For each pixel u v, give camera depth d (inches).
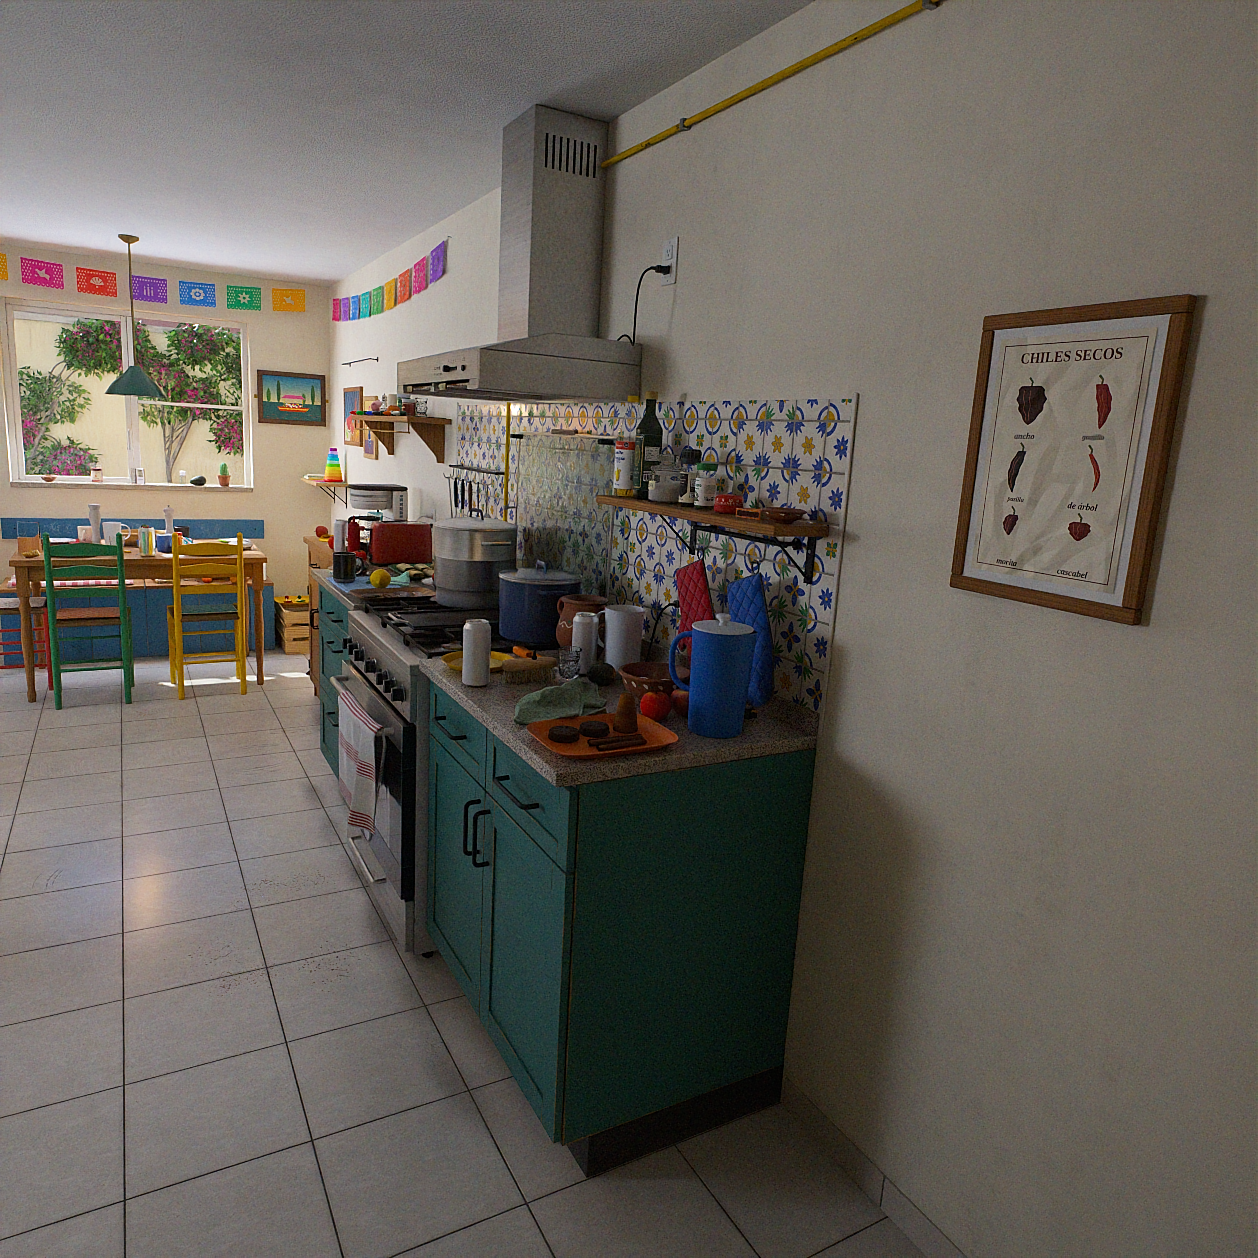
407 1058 85.72
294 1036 87.85
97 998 91.76
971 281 60.32
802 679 77.28
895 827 68.78
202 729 172.26
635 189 98.12
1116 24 50.90
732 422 84.35
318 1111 78.46
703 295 87.78
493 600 118.41
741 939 76.30
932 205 62.87
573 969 68.14
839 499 72.22
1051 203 54.93
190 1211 67.86
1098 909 54.44
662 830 69.69
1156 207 49.44
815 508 74.78
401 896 98.21
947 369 62.41
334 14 79.60
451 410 156.04
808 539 75.50
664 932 71.89
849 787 73.03
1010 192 57.39
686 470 91.62
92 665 210.86
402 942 100.38
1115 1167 54.27
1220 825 48.05
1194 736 49.01
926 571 64.91
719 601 87.60
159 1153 73.01
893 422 67.00
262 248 190.65
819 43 71.97
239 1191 69.87
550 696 78.15
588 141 101.69
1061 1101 57.29
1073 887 55.83
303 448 244.46
